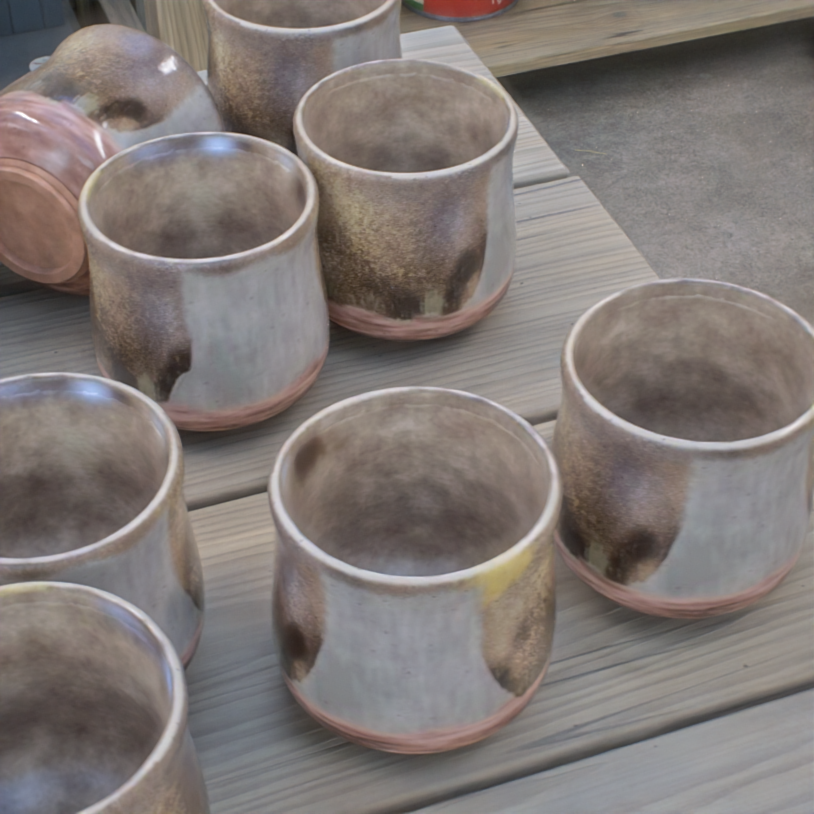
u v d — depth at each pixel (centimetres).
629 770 51.7
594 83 243.5
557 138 232.7
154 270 56.5
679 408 59.1
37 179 63.7
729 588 53.4
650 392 58.6
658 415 59.4
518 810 50.6
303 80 69.3
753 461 50.1
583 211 73.6
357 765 51.8
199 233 65.1
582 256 71.2
